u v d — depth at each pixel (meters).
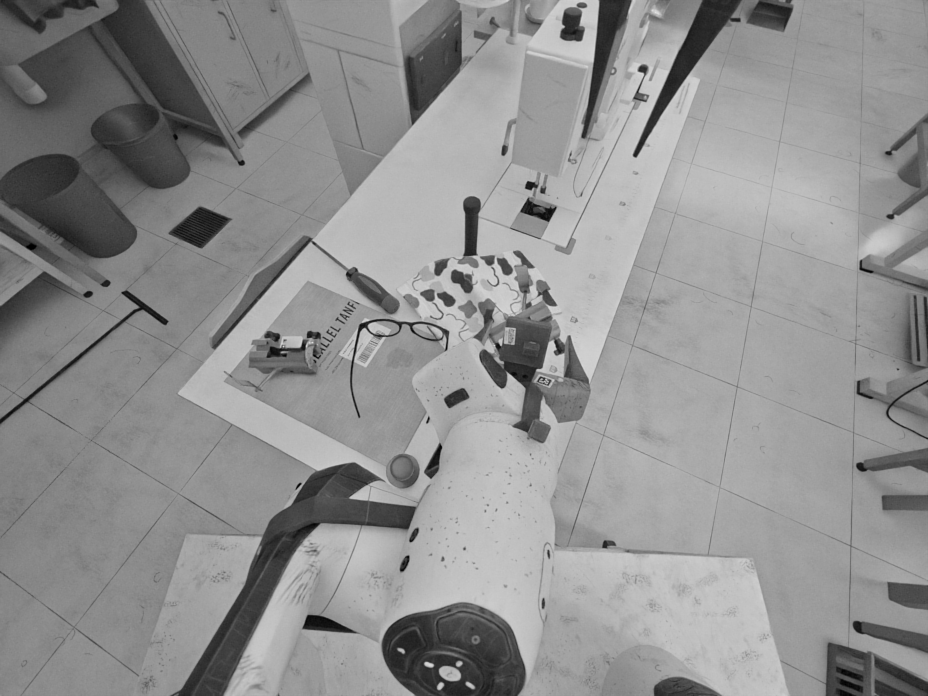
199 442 1.274
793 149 1.976
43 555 1.121
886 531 1.166
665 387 1.374
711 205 1.789
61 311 1.501
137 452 1.257
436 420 0.289
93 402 1.334
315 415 0.530
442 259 0.637
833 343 1.461
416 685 0.174
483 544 0.179
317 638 0.533
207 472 1.230
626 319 1.503
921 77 2.285
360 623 0.239
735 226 1.730
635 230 0.695
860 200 1.811
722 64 2.333
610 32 0.265
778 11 2.584
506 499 0.201
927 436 1.300
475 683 0.166
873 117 2.104
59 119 1.609
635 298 1.548
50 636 1.035
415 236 0.685
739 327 1.490
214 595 0.555
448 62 0.978
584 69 0.454
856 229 1.727
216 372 0.563
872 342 1.464
